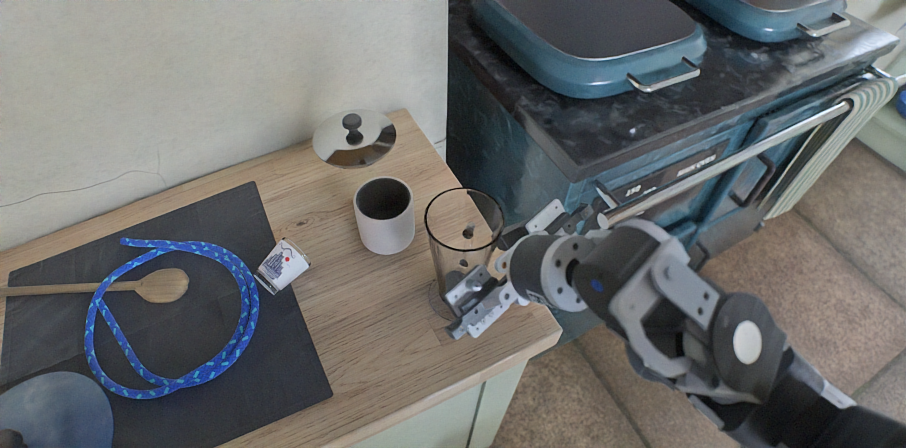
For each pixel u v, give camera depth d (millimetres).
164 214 648
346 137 547
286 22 592
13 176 548
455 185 690
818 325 1487
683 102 825
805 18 944
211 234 629
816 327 1483
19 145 526
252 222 642
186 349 528
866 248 1689
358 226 601
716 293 288
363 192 601
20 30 447
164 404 487
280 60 628
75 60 493
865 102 948
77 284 562
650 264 285
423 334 552
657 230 308
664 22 859
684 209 1127
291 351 533
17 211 581
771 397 306
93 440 448
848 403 323
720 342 283
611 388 1369
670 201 1028
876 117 1971
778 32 931
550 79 794
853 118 970
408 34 698
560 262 353
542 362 1417
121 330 538
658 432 1286
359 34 657
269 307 565
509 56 889
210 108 628
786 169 1139
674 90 845
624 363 1414
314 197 672
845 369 1392
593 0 897
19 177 552
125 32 500
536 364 1413
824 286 1582
